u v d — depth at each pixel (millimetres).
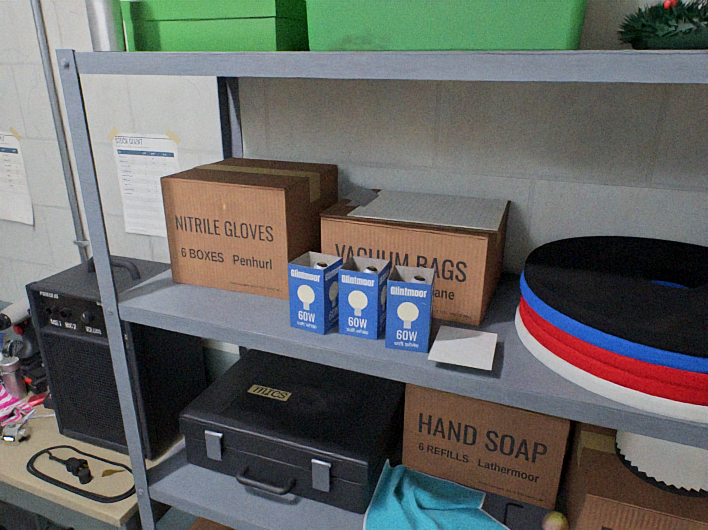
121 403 1055
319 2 741
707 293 750
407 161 1134
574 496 977
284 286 979
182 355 1360
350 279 823
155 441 1300
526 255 1106
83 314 1204
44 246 1663
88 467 1266
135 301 977
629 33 700
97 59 802
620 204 1007
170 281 1069
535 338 804
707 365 629
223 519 1062
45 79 1403
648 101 935
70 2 1322
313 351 834
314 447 1041
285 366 1321
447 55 615
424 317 788
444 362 783
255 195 934
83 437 1359
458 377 753
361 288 822
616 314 684
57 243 1636
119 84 1349
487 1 667
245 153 1278
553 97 989
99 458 1309
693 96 909
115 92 1362
